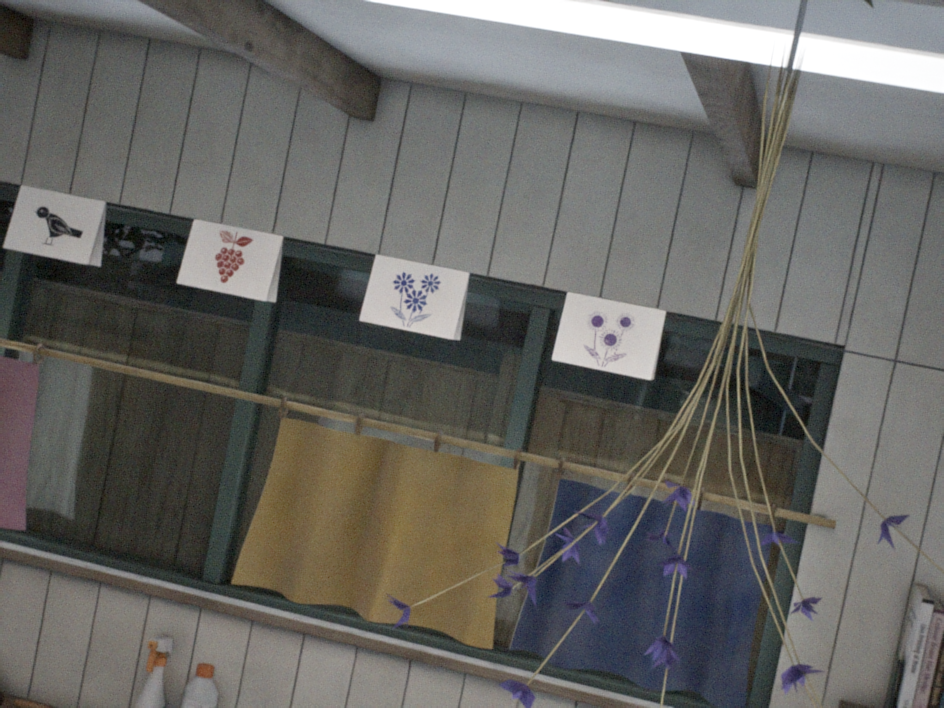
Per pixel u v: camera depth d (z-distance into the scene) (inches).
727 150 102.36
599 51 95.63
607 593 123.00
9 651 136.62
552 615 124.24
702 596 122.41
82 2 119.21
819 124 107.26
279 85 130.90
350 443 126.62
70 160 134.95
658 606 121.07
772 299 122.53
